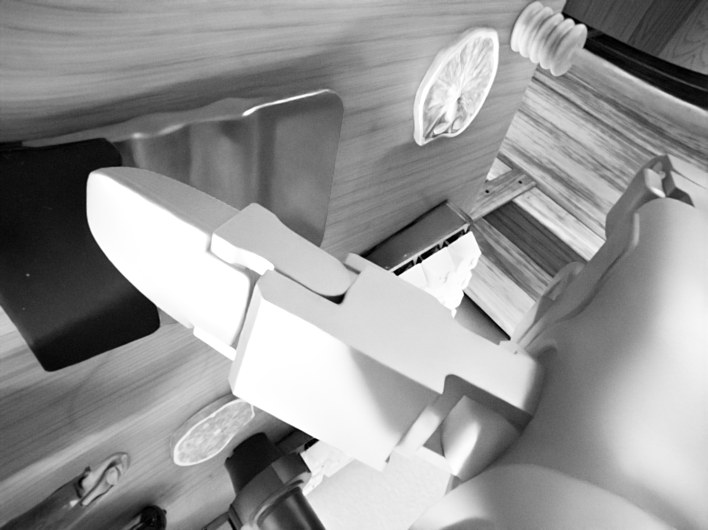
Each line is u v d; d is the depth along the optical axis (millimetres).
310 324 71
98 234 92
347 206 189
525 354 94
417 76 166
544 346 97
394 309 82
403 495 475
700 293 75
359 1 126
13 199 91
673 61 1219
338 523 445
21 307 109
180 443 213
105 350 136
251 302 76
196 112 108
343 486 469
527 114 1042
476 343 84
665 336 70
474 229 738
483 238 727
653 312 73
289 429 321
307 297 76
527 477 53
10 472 153
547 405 72
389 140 179
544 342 96
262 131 121
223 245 78
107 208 86
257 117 117
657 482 57
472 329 644
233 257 78
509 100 228
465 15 162
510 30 188
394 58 151
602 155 992
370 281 85
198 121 107
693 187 128
